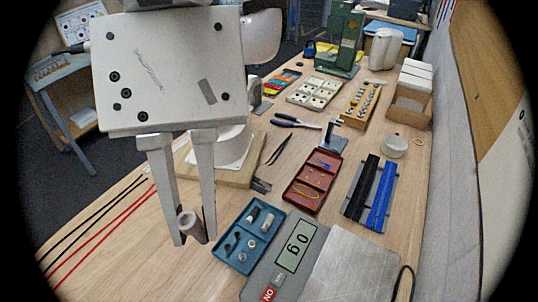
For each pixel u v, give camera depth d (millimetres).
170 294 322
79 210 1403
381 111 708
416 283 335
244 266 357
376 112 703
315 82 836
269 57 379
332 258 323
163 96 164
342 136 610
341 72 888
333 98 759
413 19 1768
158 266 353
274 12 340
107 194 452
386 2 2083
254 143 555
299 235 367
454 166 385
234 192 467
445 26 1034
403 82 779
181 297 321
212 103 171
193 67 166
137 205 432
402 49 1510
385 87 833
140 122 163
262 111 684
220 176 475
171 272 347
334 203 453
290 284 312
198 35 164
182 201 448
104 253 360
